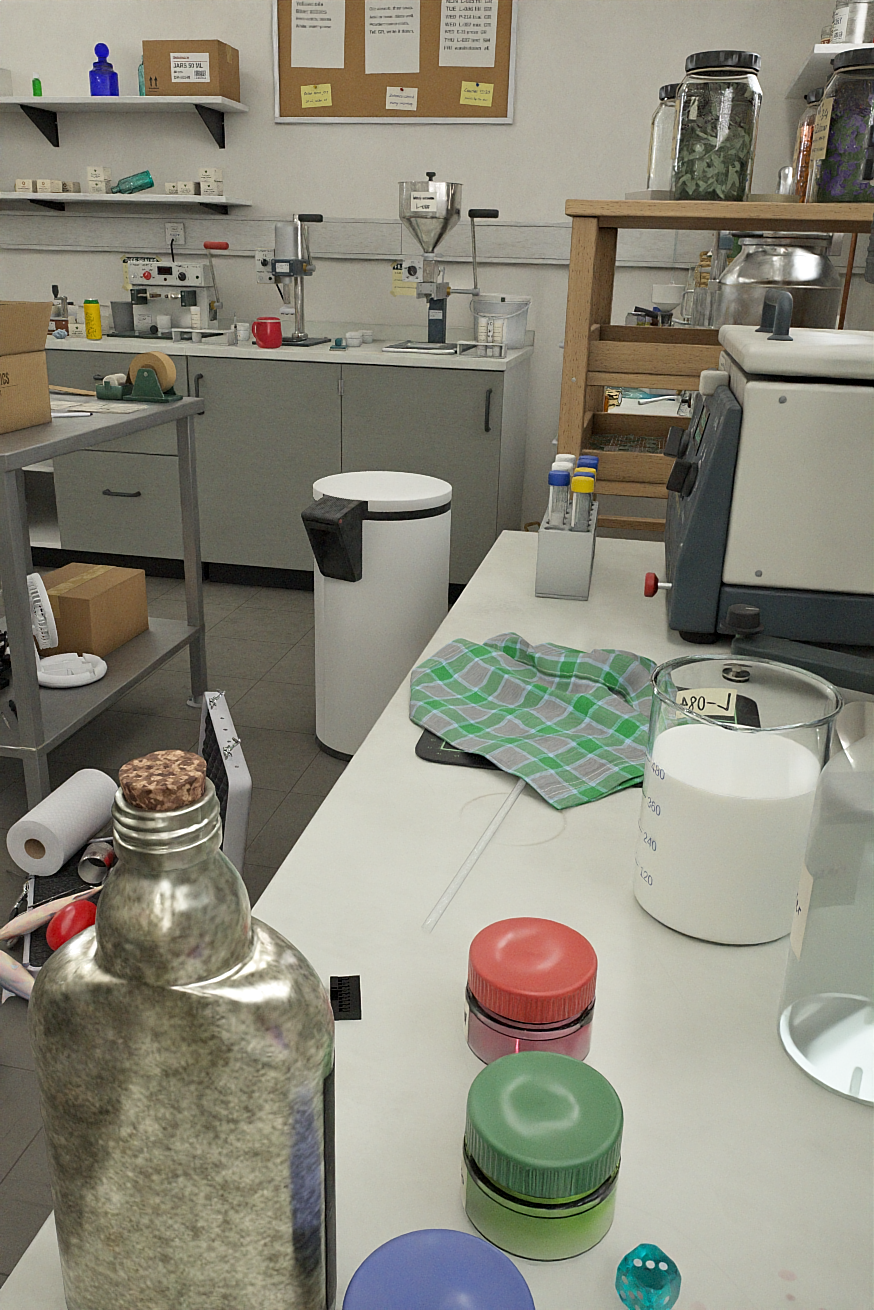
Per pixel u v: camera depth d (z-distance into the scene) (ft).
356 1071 1.476
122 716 9.740
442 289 12.814
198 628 9.714
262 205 14.146
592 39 12.678
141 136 14.181
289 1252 1.007
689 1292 1.172
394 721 2.589
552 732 2.489
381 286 14.169
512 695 2.652
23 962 6.078
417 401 12.140
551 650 3.064
